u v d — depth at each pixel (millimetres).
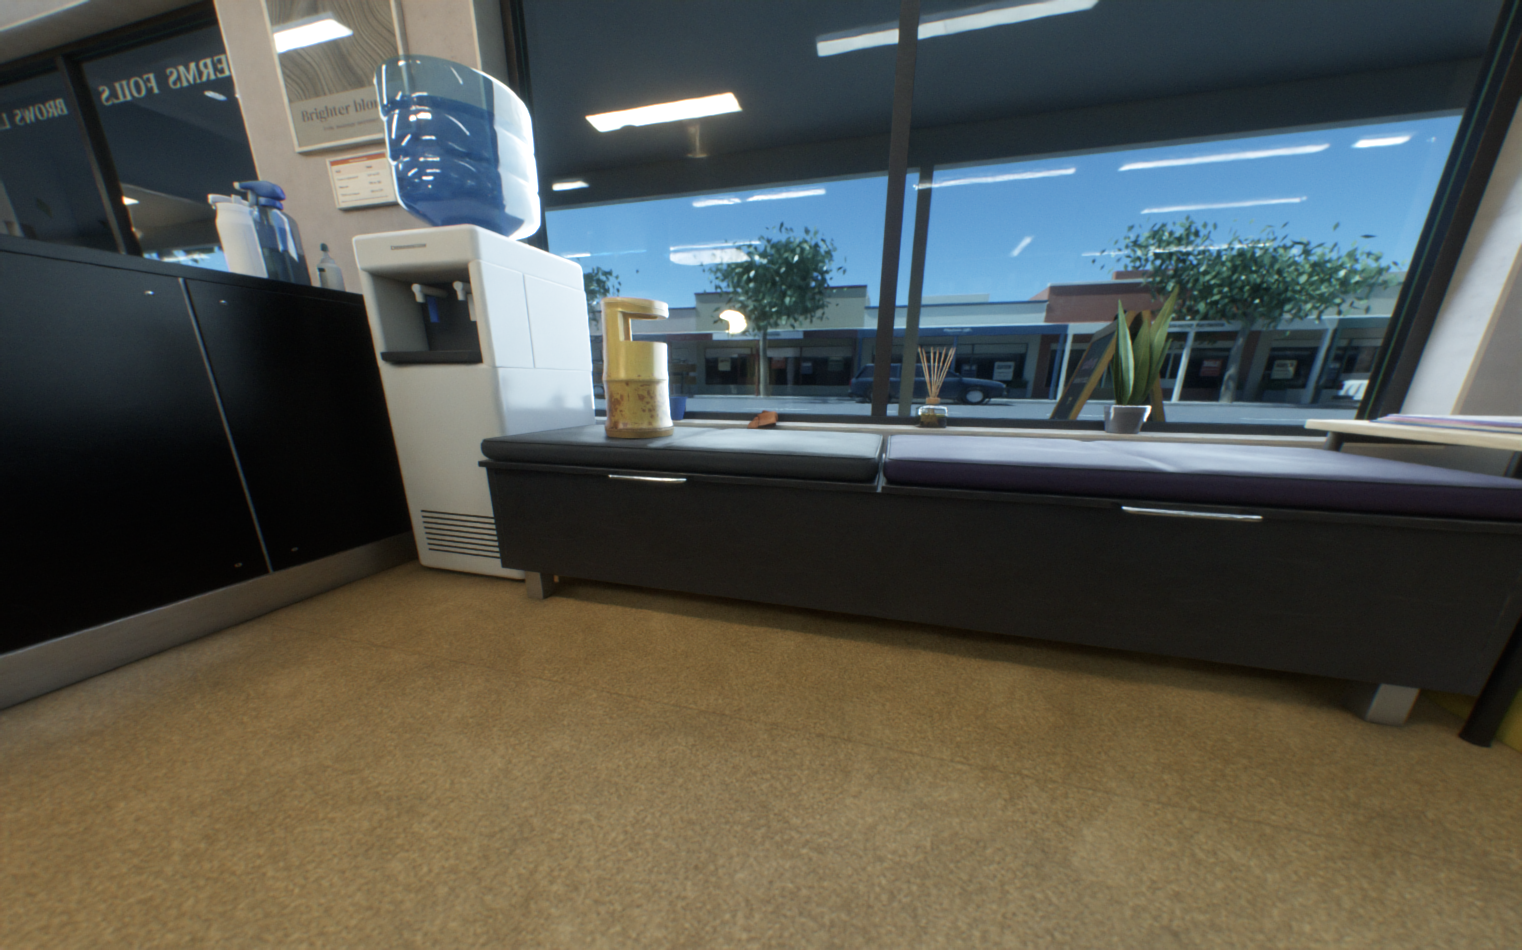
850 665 759
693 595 1005
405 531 1165
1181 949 379
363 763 558
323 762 559
